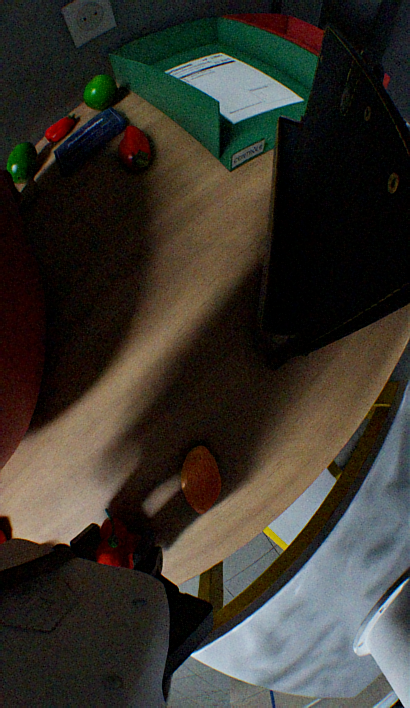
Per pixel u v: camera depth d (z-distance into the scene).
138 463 0.157
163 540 0.145
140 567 0.095
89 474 0.159
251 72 0.222
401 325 0.149
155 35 0.207
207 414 0.158
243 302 0.168
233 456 0.151
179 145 0.204
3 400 0.089
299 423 0.150
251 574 0.746
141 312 0.176
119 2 0.131
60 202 0.212
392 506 0.119
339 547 0.122
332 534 0.126
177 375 0.165
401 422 0.131
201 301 0.172
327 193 0.075
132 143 0.182
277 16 0.218
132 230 0.190
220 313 0.169
